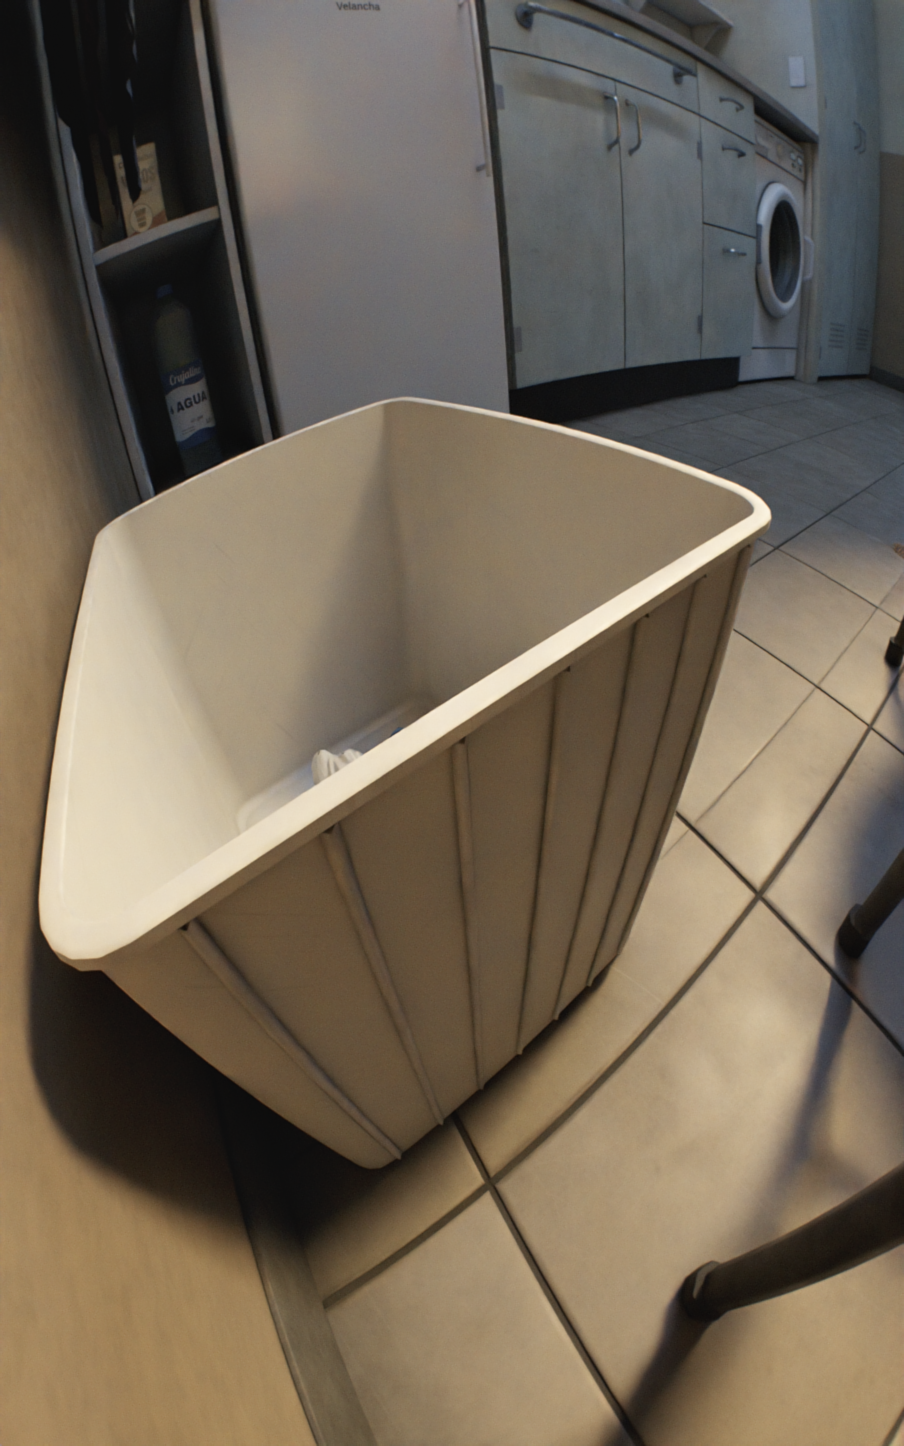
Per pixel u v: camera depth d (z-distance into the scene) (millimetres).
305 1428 121
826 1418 114
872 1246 85
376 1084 179
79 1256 75
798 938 288
